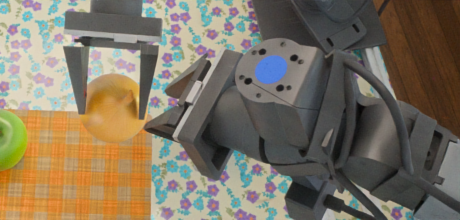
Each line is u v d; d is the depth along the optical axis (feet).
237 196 3.375
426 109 6.650
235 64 2.242
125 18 2.439
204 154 2.229
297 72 1.861
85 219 3.323
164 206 3.354
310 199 2.267
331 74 1.884
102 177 3.394
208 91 2.230
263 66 1.916
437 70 6.792
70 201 3.351
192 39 3.658
